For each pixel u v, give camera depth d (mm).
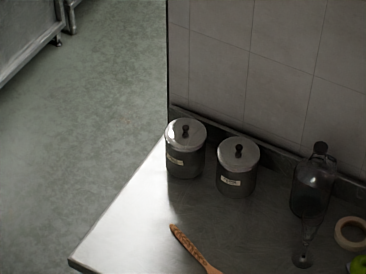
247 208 2341
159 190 2384
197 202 2355
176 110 2483
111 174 3522
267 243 2256
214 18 2154
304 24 2003
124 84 3925
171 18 2242
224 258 2219
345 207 2349
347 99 2107
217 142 2488
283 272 2189
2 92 3874
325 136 2252
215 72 2305
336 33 1970
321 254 2232
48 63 4024
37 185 3473
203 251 2234
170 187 2393
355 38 1949
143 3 4376
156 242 2253
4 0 3523
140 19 4279
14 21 3658
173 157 2346
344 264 2210
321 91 2136
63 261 3202
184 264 2203
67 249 3242
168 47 2335
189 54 2309
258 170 2444
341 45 1988
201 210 2334
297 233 2281
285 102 2240
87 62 4034
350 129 2180
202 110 2460
